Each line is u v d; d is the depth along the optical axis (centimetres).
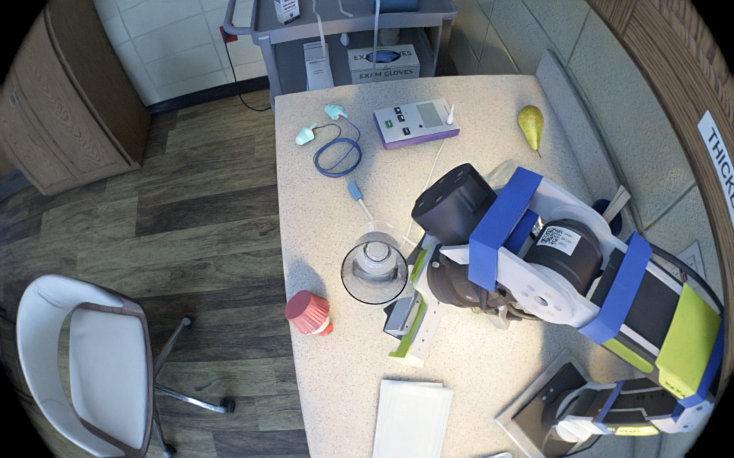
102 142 152.4
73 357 95.7
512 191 26.9
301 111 83.1
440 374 62.0
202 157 187.4
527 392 58.7
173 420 136.5
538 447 53.0
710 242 38.8
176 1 134.6
